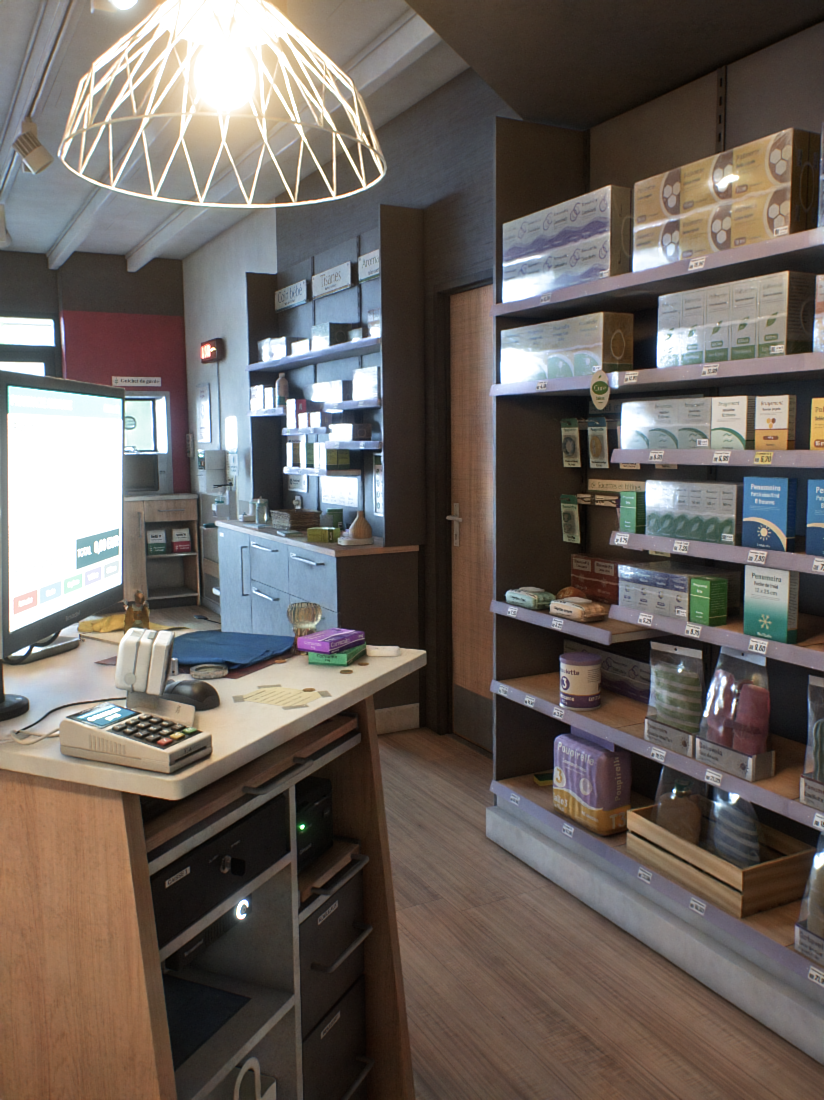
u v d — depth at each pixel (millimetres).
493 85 2831
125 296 7785
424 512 4462
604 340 2674
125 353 7829
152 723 1155
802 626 2376
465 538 4277
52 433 1203
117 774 1100
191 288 7776
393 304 4281
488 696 4189
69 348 7620
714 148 2732
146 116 1253
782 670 2636
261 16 1453
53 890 1206
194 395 7902
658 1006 2332
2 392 1068
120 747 1108
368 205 4800
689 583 2433
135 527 7720
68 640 1762
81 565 1319
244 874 1335
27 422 1132
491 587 4110
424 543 4478
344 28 3515
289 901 1528
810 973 2139
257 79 4003
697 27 2444
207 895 1315
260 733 1233
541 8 2326
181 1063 1373
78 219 6297
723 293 2265
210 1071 1356
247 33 1514
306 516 5178
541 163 3165
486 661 4185
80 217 6225
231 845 1362
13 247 7397
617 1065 2115
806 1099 2000
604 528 3276
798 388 2529
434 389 4313
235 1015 1488
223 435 7250
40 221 6536
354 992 1741
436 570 4405
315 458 5049
